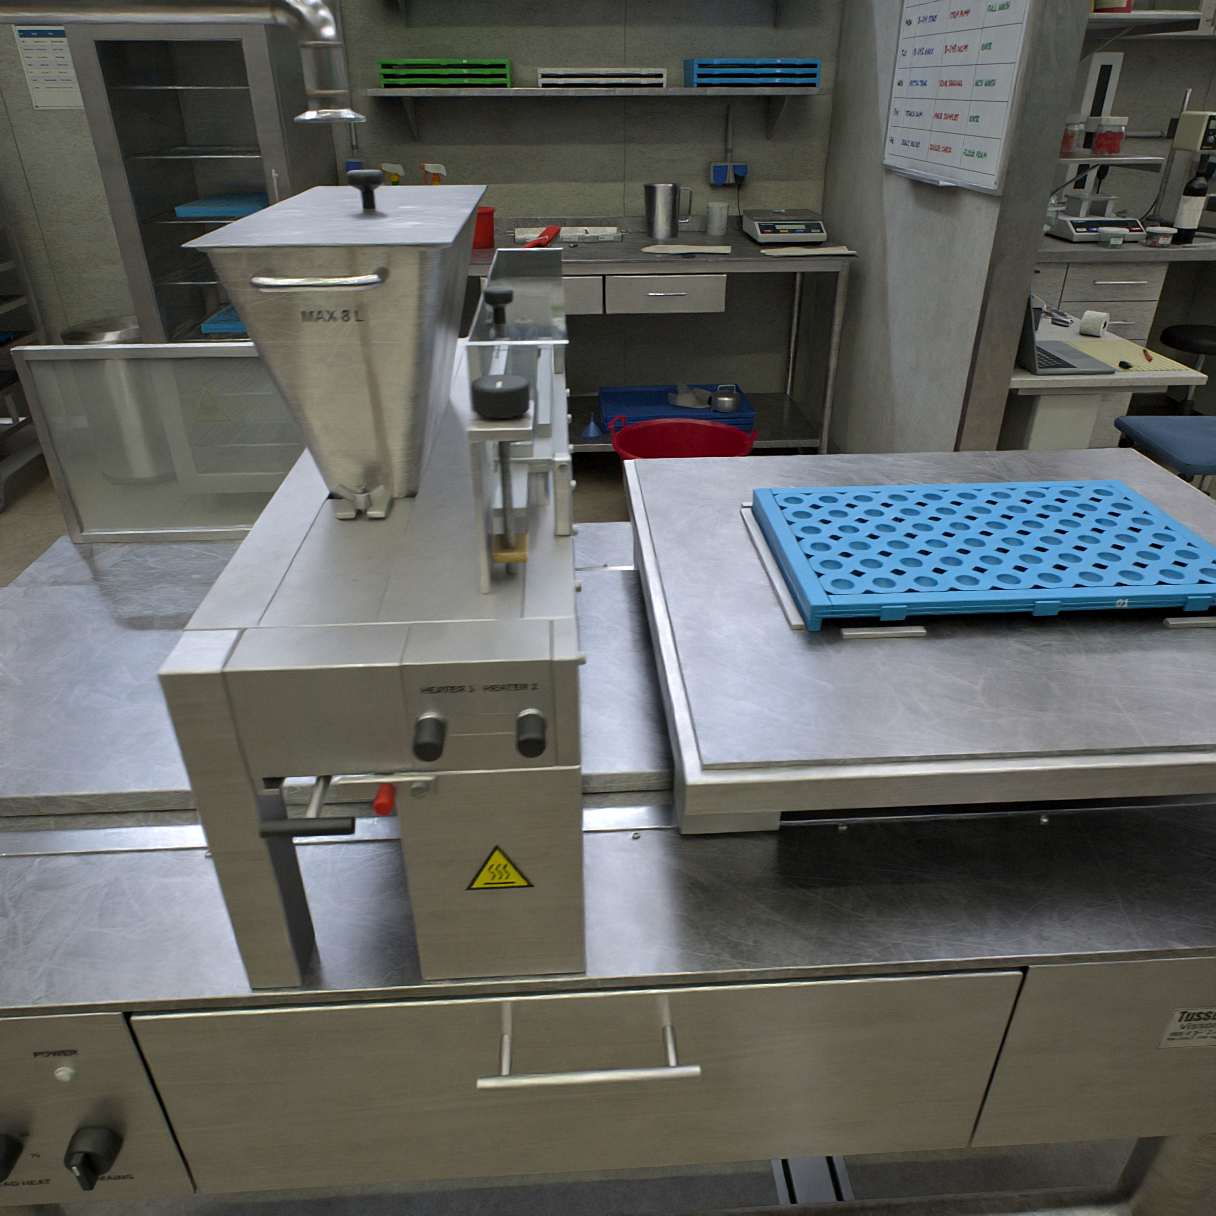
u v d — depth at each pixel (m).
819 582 0.910
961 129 2.482
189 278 3.183
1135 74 3.660
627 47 3.515
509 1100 0.766
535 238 3.519
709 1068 0.760
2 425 3.953
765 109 3.646
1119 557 0.959
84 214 3.690
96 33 2.708
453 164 3.678
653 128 3.656
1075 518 1.041
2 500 3.516
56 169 3.606
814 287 3.978
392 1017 0.706
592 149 3.680
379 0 3.396
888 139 3.024
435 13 3.426
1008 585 0.903
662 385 3.979
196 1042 0.707
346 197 0.888
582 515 3.502
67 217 3.691
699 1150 0.817
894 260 3.036
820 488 1.120
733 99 3.622
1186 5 3.432
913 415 2.912
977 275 2.440
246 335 3.834
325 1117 0.762
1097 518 1.042
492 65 3.482
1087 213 3.611
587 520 3.462
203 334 3.583
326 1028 0.707
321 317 0.669
